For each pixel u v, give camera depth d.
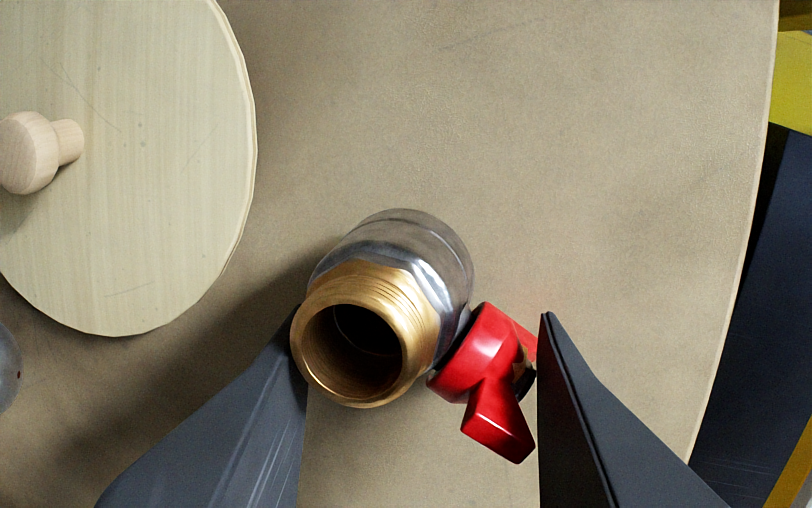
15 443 0.254
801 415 0.608
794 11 0.392
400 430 0.199
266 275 0.193
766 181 0.573
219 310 0.201
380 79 0.168
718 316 0.166
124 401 0.225
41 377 0.234
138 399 0.222
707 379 0.172
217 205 0.175
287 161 0.181
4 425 0.252
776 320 0.586
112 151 0.178
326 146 0.177
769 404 0.613
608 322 0.174
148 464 0.098
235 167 0.171
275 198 0.185
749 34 0.142
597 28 0.151
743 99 0.148
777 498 0.280
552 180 0.166
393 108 0.170
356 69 0.169
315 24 0.167
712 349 0.169
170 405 0.219
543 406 0.142
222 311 0.201
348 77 0.170
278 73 0.174
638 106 0.155
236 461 0.102
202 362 0.209
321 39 0.168
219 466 0.099
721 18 0.143
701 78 0.149
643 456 0.102
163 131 0.172
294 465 0.139
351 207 0.181
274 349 0.133
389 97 0.169
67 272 0.196
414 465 0.202
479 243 0.176
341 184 0.179
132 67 0.169
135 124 0.174
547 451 0.136
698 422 0.177
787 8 0.408
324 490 0.214
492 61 0.160
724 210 0.157
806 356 0.589
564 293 0.174
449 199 0.174
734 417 0.627
